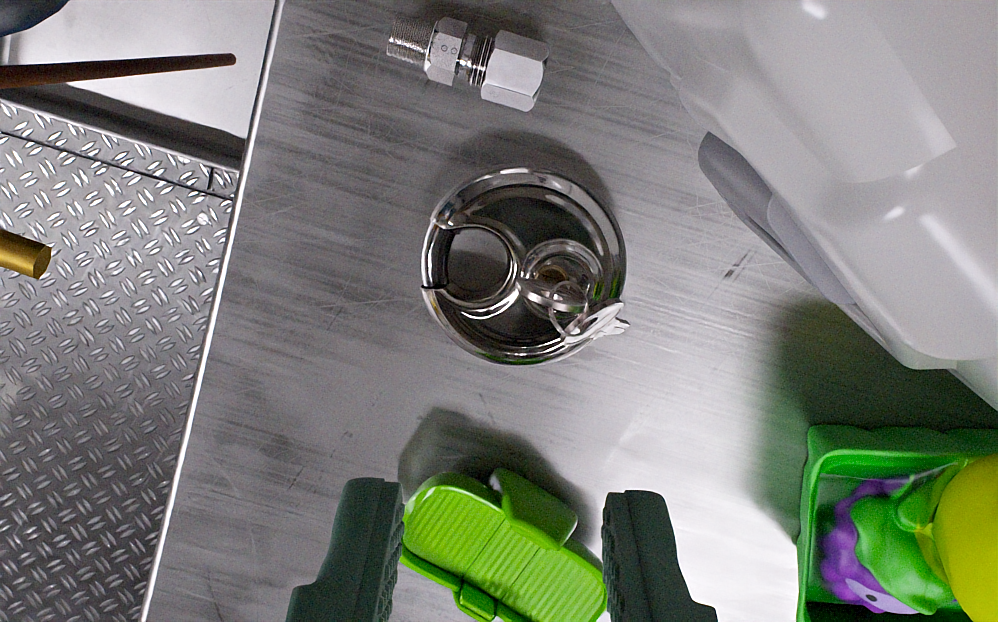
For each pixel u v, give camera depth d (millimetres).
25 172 1252
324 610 155
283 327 348
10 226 1272
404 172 331
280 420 358
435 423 357
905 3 144
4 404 1342
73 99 771
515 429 356
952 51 147
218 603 381
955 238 158
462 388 352
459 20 317
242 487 367
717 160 233
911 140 153
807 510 310
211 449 363
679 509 362
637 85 321
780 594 370
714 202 330
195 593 380
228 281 344
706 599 372
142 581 1411
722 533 364
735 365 346
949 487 286
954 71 148
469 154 329
